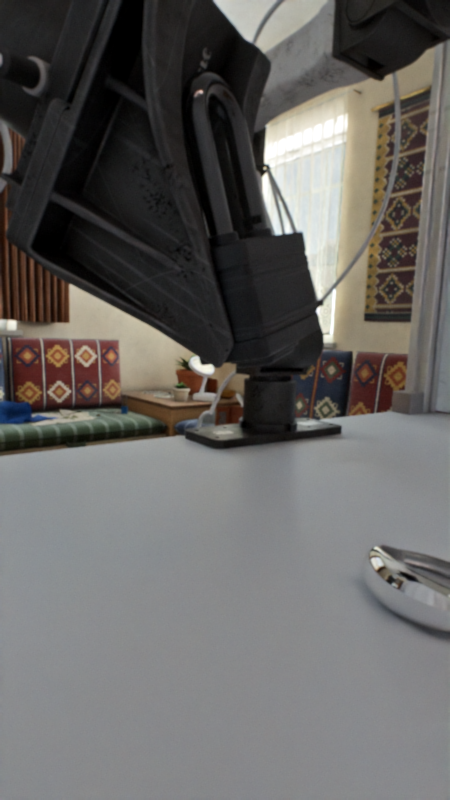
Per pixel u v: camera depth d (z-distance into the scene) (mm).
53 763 136
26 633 193
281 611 216
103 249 180
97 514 322
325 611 217
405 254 2483
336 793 130
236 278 170
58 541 278
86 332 3312
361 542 293
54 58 164
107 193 173
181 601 221
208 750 142
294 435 578
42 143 157
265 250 177
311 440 582
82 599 219
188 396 3390
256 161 619
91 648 186
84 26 158
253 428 577
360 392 2540
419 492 396
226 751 142
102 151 169
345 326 2807
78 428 2616
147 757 139
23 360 2924
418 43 440
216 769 136
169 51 148
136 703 159
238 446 530
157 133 151
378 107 2545
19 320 2953
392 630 205
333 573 253
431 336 827
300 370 596
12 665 175
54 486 376
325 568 258
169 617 208
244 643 192
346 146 2738
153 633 197
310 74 491
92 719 152
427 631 205
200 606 217
